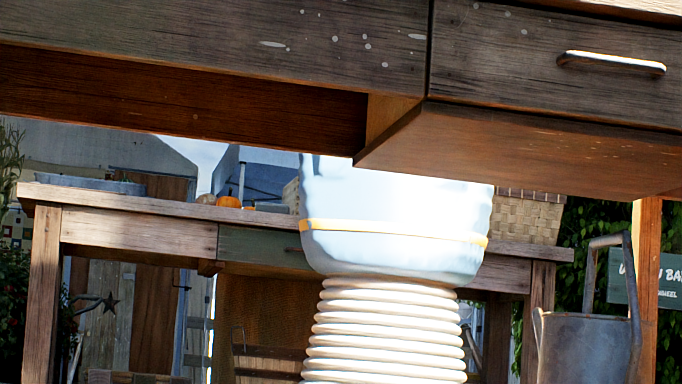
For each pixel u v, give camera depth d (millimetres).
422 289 3133
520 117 1913
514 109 1908
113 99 2341
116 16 1808
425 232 3117
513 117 1911
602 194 2430
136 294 14578
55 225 4200
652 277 2637
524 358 4476
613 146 1991
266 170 14223
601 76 1916
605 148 2012
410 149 2174
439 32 1879
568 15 1915
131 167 14712
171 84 2361
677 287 5263
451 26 1883
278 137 2387
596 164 2146
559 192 2454
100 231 4233
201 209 4257
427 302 3131
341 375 3088
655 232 2645
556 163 2171
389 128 2097
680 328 7225
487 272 4445
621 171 2186
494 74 1888
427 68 1891
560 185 2377
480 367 7968
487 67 1887
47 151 14565
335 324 3143
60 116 2323
